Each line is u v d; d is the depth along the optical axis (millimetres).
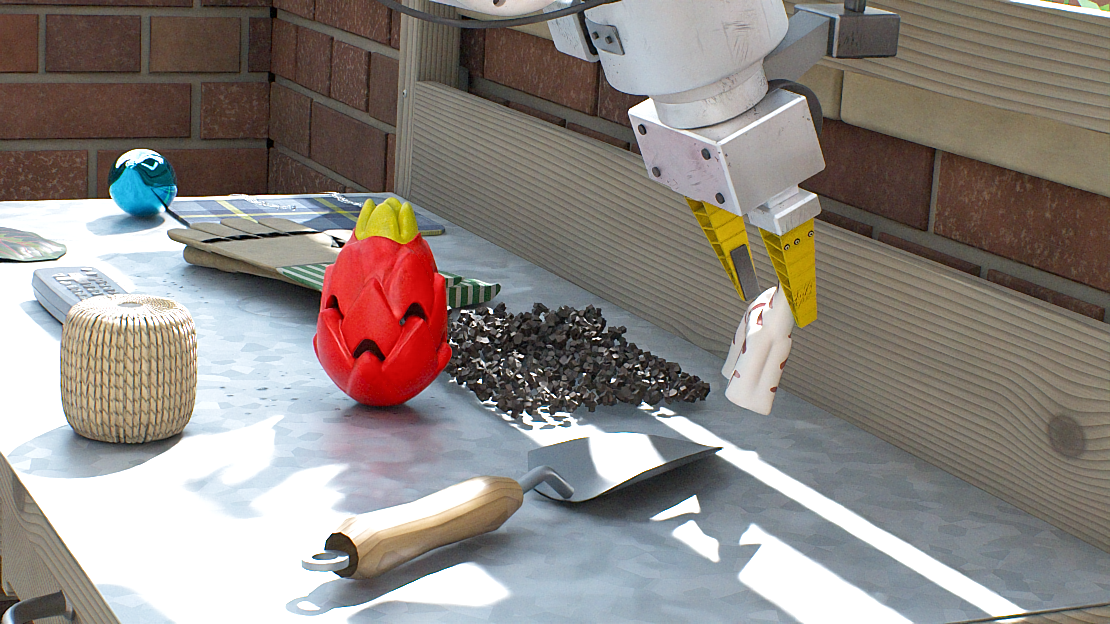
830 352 1357
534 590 1019
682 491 1181
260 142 2550
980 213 1305
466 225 1875
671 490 1182
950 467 1247
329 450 1218
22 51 2404
